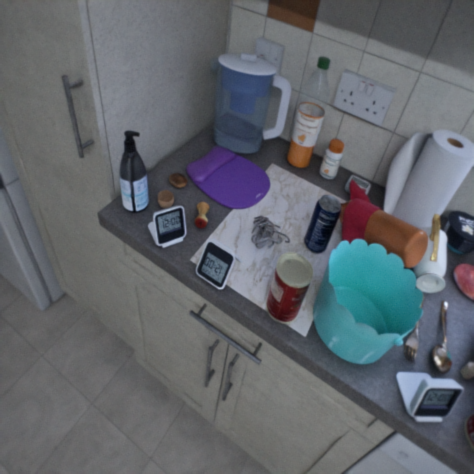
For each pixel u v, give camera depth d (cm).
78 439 130.1
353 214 81.4
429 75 81.8
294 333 66.9
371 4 80.8
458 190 91.4
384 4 79.4
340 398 72.4
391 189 89.6
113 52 69.6
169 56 85.5
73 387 142.2
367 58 87.4
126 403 140.9
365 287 73.7
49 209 116.1
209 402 115.1
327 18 87.7
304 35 93.0
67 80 65.5
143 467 127.0
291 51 97.3
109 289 123.0
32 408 135.0
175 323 99.1
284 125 110.9
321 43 91.7
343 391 63.2
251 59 90.4
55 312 163.1
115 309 130.4
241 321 70.3
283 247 81.4
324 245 79.2
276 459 110.7
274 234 83.8
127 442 131.7
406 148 85.5
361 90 89.2
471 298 77.6
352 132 99.6
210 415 121.5
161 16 77.4
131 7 69.0
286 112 97.4
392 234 72.3
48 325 158.4
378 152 98.4
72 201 102.6
